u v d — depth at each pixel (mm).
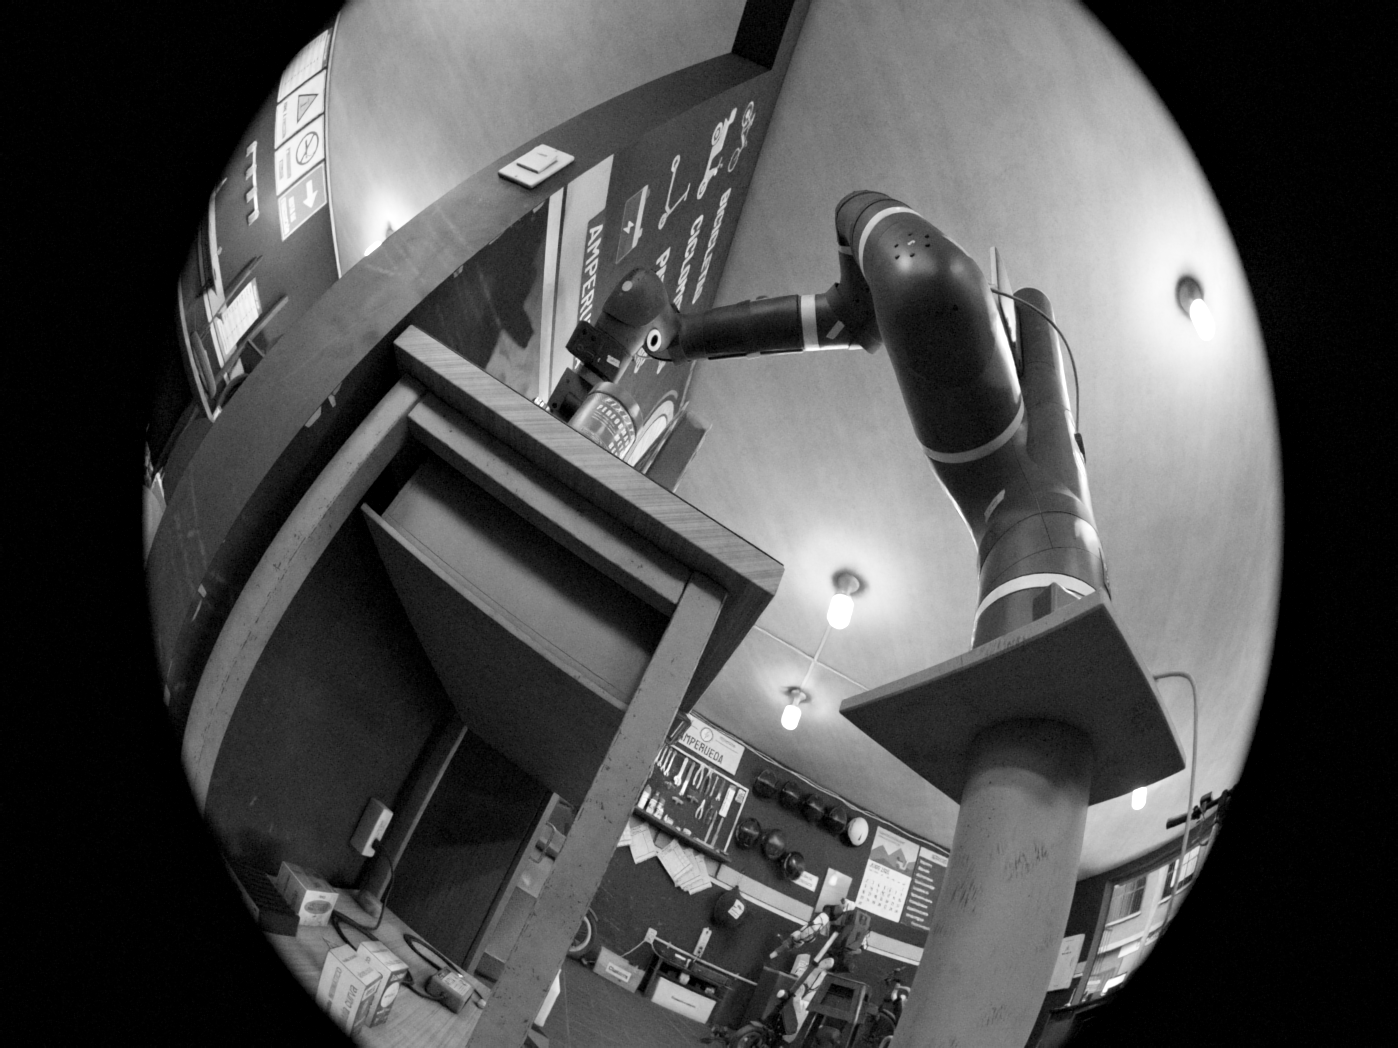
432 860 1087
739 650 4039
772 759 5203
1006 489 484
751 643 3896
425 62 1834
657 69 1626
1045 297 672
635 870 4354
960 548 2479
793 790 4893
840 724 4149
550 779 1059
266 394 436
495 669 634
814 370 2233
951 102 1310
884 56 1307
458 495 569
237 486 382
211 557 340
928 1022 226
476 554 544
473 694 836
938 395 500
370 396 537
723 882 4498
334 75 1951
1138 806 2758
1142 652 2266
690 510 536
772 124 1627
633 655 545
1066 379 1705
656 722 460
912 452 2269
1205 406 1370
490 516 569
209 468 373
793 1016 3617
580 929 3955
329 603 594
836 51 1362
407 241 596
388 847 991
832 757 4632
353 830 850
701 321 983
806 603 3302
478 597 524
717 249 1846
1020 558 399
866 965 4345
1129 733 285
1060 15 861
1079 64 957
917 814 4789
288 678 532
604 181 841
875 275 526
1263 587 1482
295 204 2379
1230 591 1688
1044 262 1491
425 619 662
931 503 2394
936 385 493
